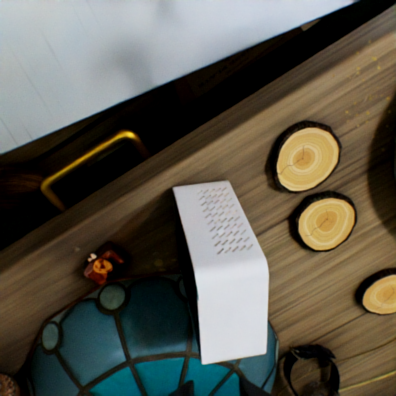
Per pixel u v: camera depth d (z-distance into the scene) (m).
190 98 0.879
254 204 0.387
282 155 0.359
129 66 0.387
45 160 1.090
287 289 0.442
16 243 0.405
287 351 0.486
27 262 0.378
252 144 0.359
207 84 0.874
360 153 0.380
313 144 0.359
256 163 0.368
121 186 0.379
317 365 0.505
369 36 0.346
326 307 0.463
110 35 0.372
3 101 0.384
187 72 0.398
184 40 0.384
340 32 0.447
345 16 0.467
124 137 0.448
